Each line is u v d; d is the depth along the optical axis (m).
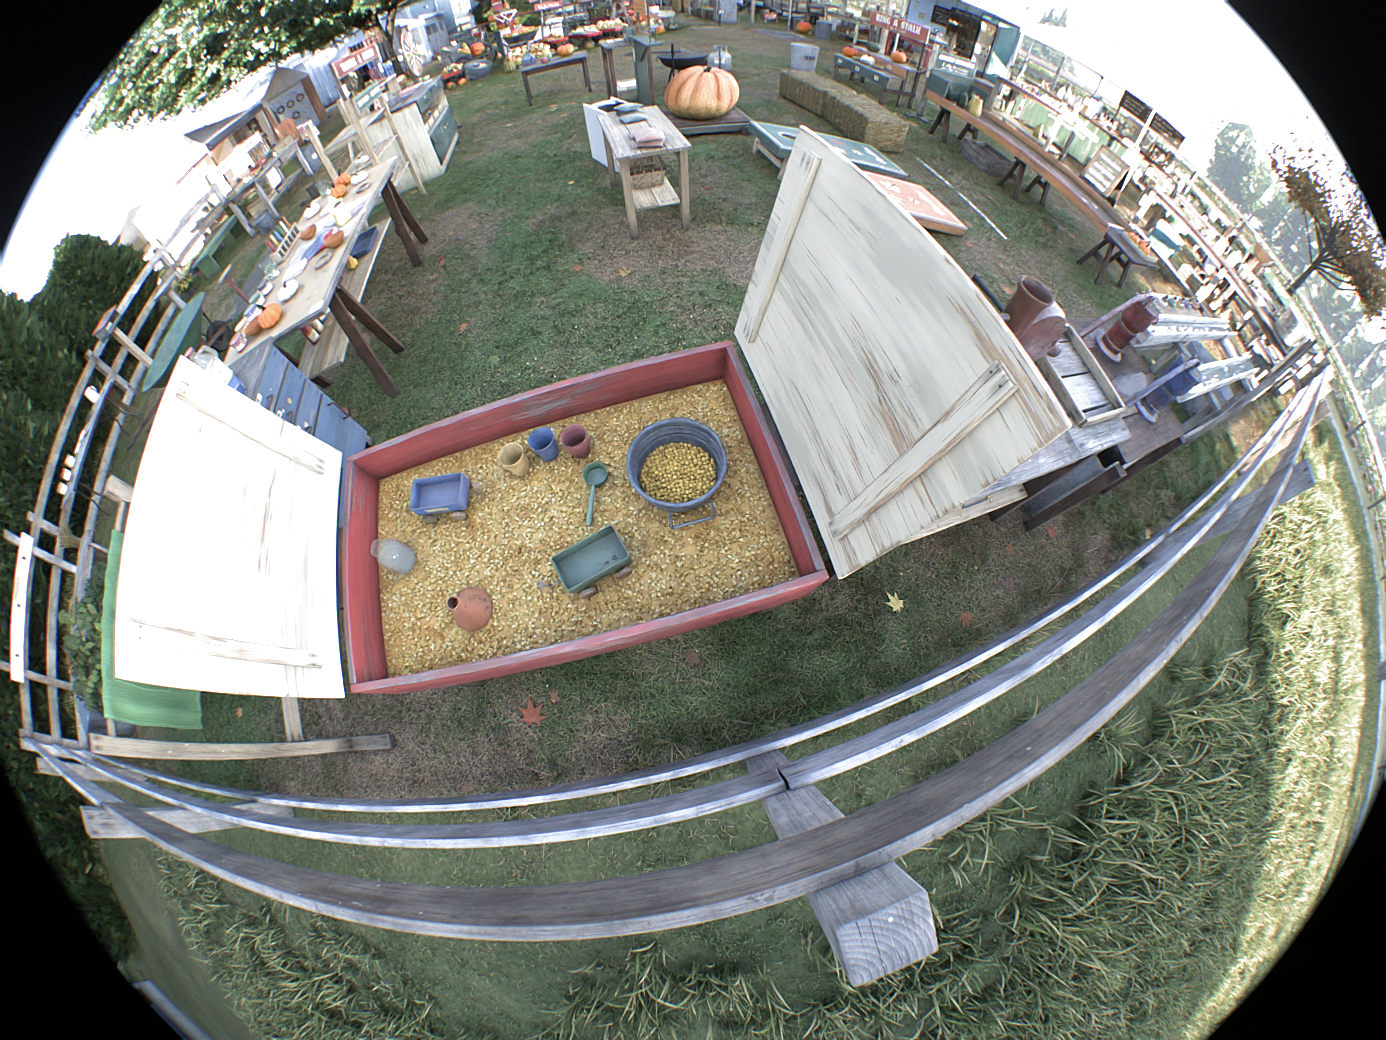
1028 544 1.564
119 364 1.975
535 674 1.443
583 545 1.041
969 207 2.576
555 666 1.453
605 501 1.146
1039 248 2.426
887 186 2.313
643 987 0.923
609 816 0.796
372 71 4.561
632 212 2.114
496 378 1.917
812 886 0.361
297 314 1.220
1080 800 1.111
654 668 1.454
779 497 1.064
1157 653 0.432
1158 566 0.911
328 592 0.869
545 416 1.206
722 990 0.912
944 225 2.277
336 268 1.315
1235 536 0.573
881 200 0.509
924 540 1.595
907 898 0.283
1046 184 2.572
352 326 1.520
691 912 0.353
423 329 2.089
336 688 0.785
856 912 0.292
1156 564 0.951
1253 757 0.814
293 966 0.685
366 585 1.002
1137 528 1.525
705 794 0.824
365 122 1.715
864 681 1.415
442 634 1.017
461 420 1.094
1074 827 1.084
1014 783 0.386
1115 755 1.073
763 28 6.252
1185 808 0.844
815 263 0.717
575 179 2.646
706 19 7.042
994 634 1.450
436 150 2.693
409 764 1.294
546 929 0.338
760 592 0.910
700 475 1.142
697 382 1.270
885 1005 0.804
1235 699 1.015
